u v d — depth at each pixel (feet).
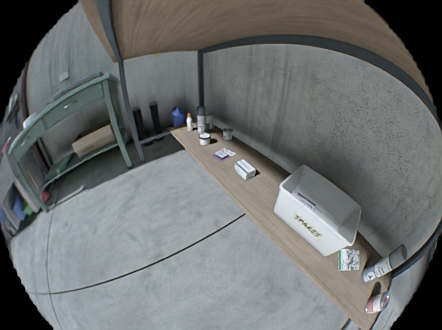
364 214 1.206
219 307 1.207
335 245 0.899
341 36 0.420
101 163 3.420
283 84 1.684
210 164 2.226
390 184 0.776
